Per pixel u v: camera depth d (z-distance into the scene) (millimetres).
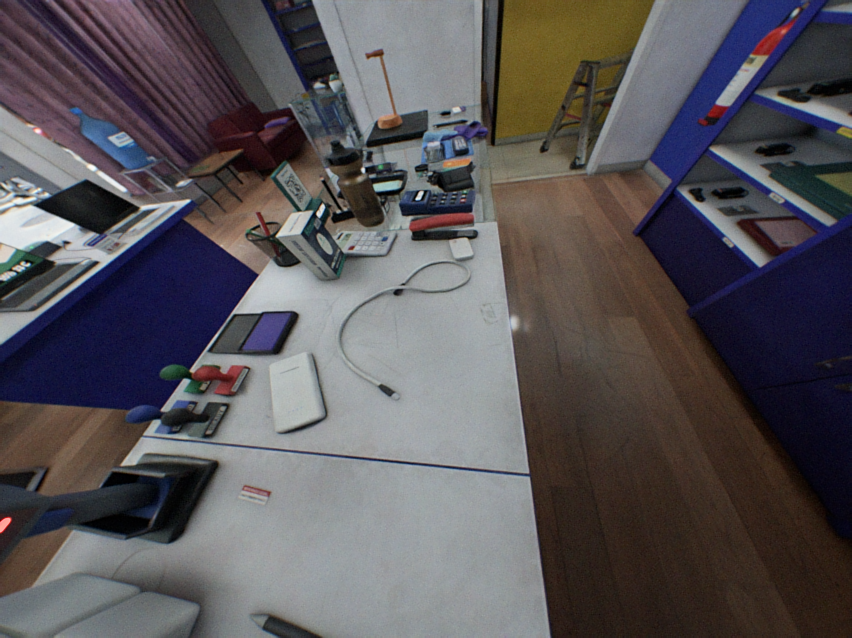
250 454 330
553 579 788
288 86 4413
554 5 1969
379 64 1640
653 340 1206
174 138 2909
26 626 203
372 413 337
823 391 745
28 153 2058
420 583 231
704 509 828
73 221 1111
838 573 707
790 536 762
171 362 1297
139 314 1176
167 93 2866
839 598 681
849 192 798
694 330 1204
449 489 271
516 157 2682
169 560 273
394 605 225
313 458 314
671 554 779
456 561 236
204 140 3312
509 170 2527
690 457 916
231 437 349
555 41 2147
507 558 231
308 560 254
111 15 2429
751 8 1298
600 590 758
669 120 1813
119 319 1109
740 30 1353
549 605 757
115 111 2507
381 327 426
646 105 1742
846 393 699
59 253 1166
